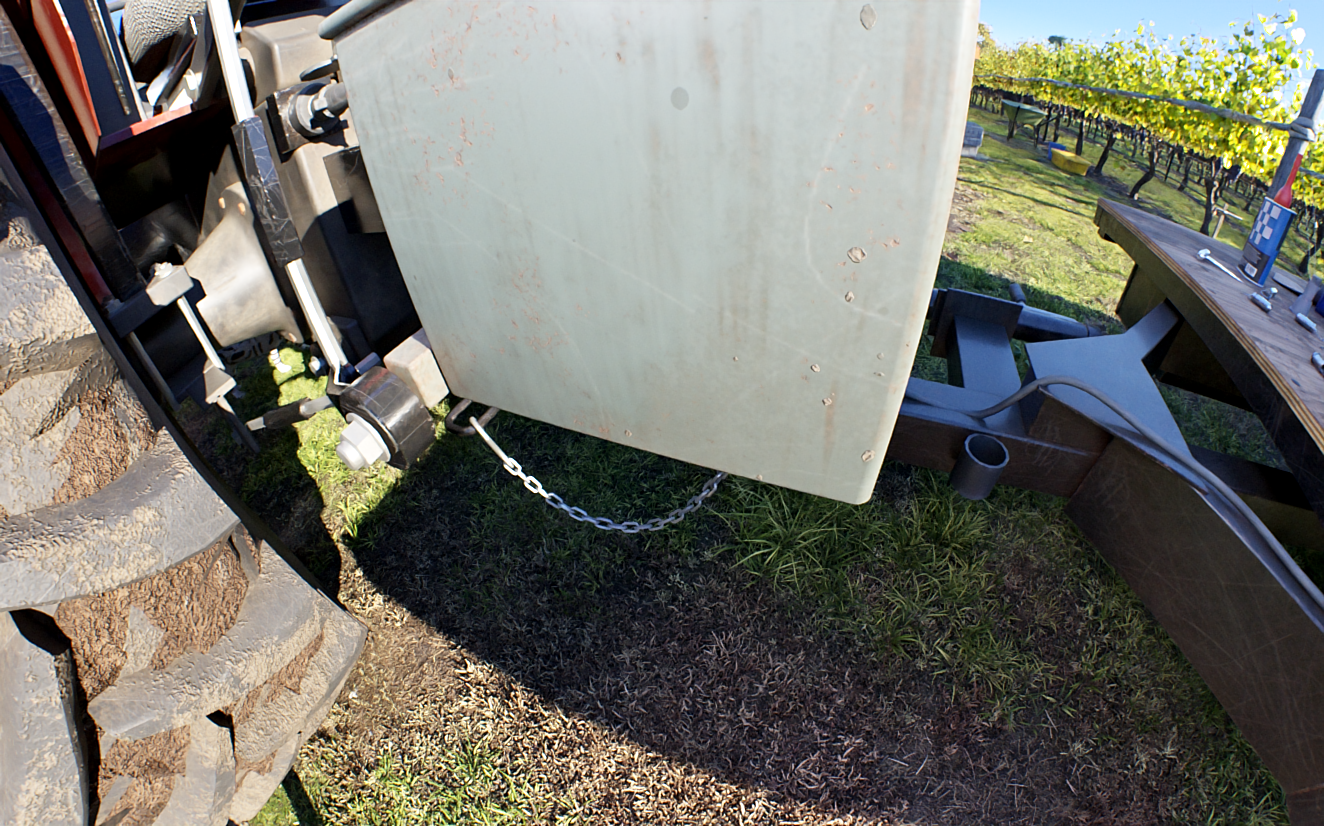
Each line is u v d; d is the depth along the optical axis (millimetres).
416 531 893
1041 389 408
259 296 539
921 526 856
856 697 630
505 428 1127
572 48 130
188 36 280
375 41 144
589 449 1066
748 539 820
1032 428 445
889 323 158
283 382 1370
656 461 1033
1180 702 482
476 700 629
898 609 736
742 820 505
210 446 1107
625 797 531
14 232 93
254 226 495
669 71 127
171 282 351
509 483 988
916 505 854
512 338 240
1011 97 8109
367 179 446
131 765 135
